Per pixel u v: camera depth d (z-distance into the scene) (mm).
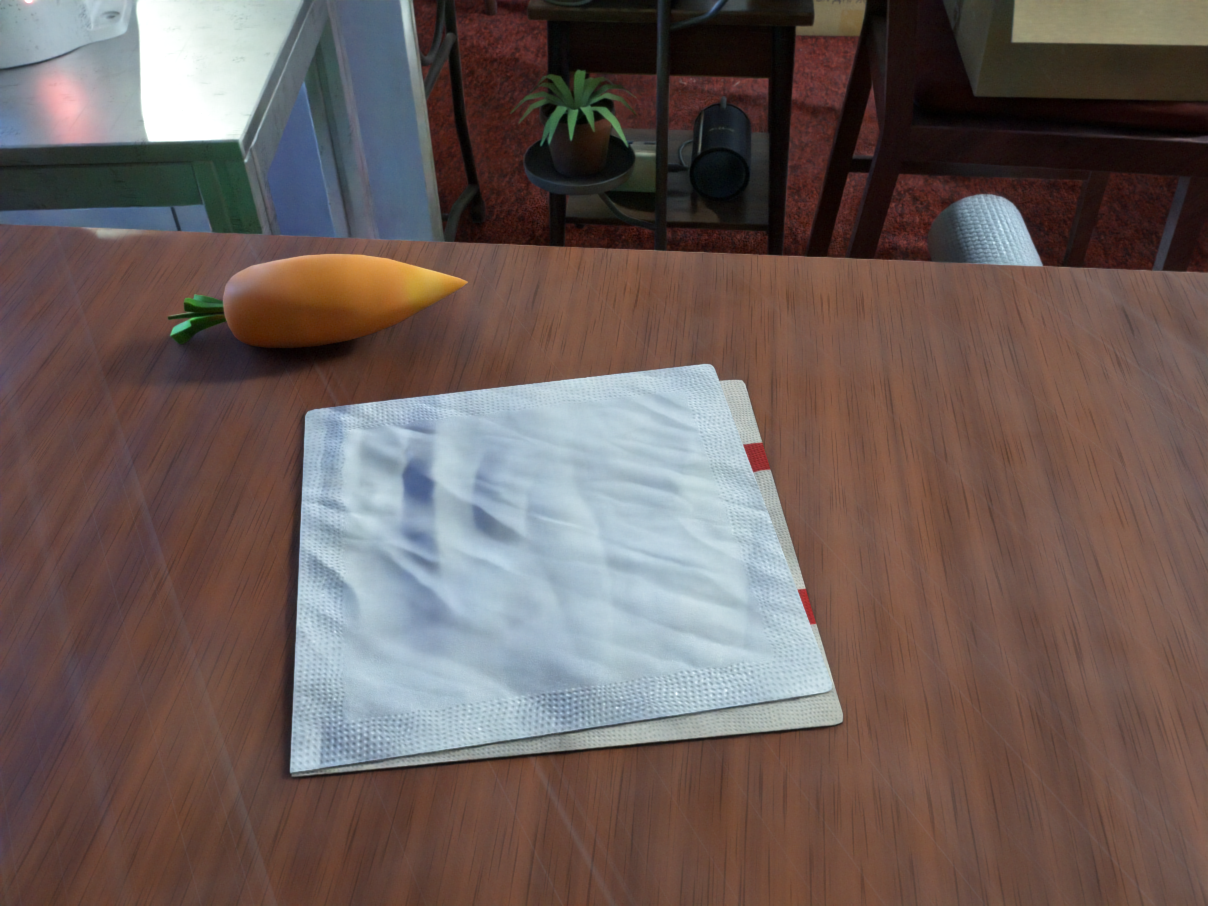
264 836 363
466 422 503
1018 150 1398
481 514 462
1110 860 352
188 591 437
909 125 1396
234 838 362
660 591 431
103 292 584
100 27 937
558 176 1457
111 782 378
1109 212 2045
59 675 410
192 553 452
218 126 828
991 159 1411
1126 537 449
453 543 450
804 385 521
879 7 1640
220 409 515
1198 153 1367
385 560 444
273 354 544
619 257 599
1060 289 572
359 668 407
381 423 503
